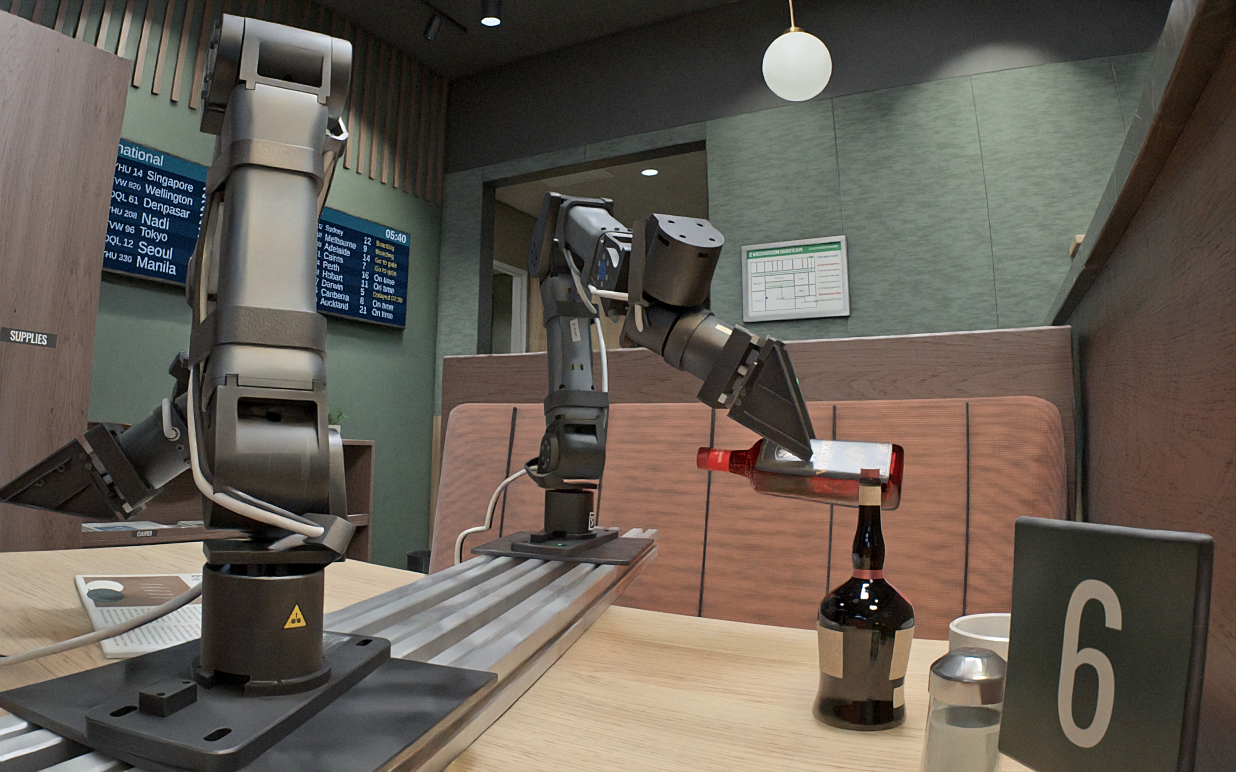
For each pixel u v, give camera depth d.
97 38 2.643
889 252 2.920
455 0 3.586
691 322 0.660
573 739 0.417
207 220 0.439
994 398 0.994
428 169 4.246
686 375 1.284
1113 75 2.445
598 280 0.766
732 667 0.554
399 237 3.951
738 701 0.477
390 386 3.906
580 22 3.755
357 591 0.808
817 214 3.117
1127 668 0.121
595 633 0.663
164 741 0.261
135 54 2.792
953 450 1.002
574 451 0.883
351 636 0.435
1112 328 0.723
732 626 0.683
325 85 0.461
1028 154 2.632
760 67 3.353
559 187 4.868
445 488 1.511
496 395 1.507
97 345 2.620
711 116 3.466
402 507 3.914
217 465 0.346
